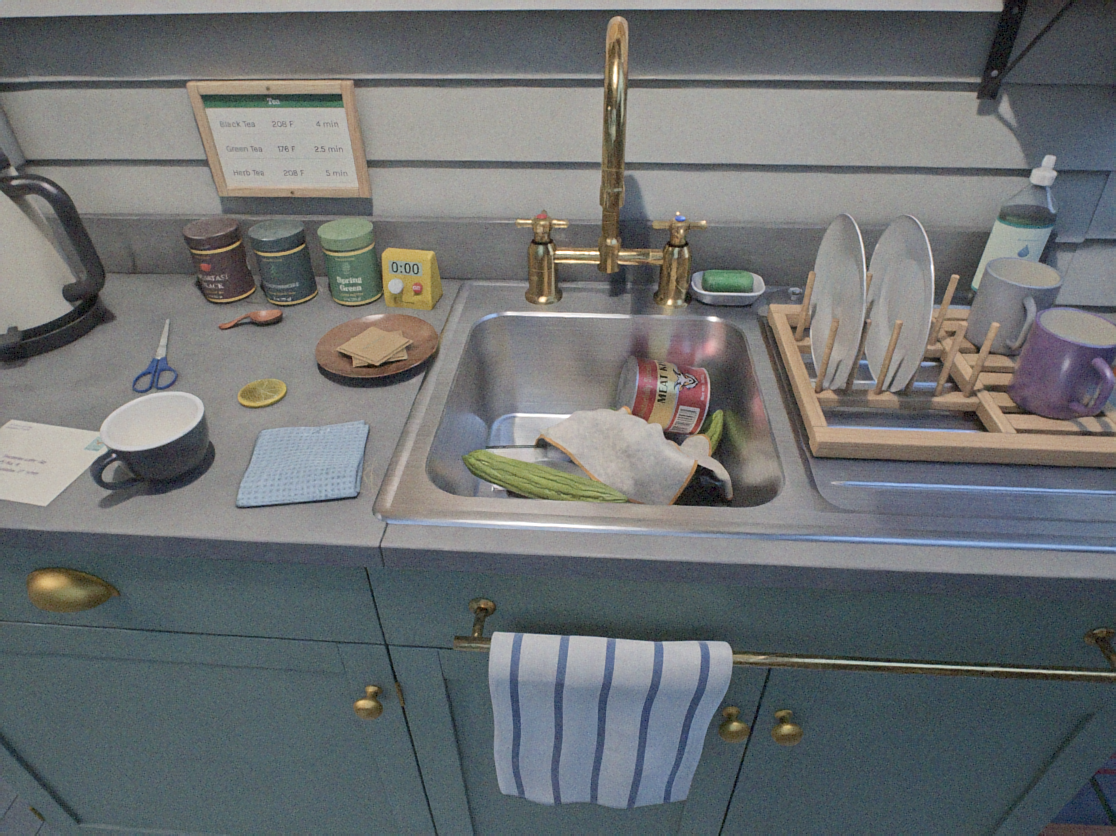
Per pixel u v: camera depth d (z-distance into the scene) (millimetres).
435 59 892
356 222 970
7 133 971
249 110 933
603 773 771
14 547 671
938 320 834
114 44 909
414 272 955
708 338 961
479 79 909
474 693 826
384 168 987
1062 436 709
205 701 883
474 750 907
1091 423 725
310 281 994
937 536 625
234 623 765
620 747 729
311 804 1040
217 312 980
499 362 999
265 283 978
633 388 914
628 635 727
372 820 1058
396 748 905
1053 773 832
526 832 1043
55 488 693
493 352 987
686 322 953
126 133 978
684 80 892
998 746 817
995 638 689
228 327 940
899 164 926
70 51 917
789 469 701
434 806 998
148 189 1027
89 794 1081
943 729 803
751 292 987
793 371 810
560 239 1002
